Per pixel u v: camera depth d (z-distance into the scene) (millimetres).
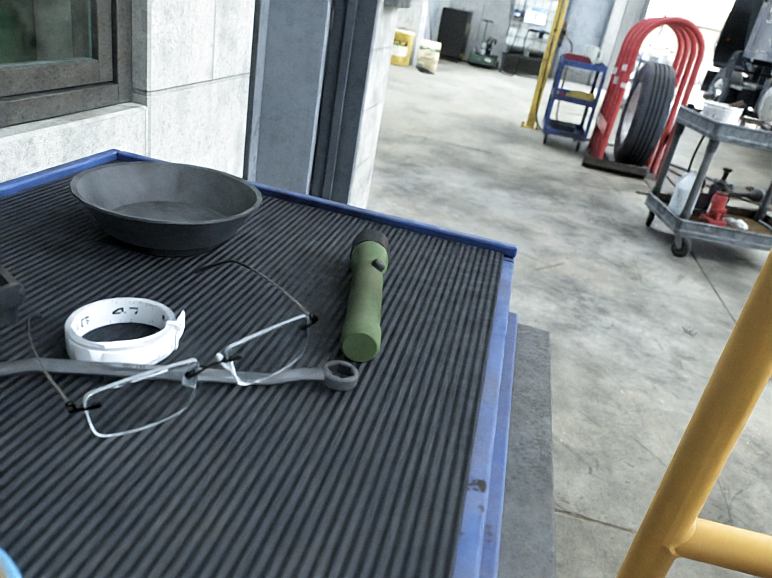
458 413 376
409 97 8094
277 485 299
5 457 286
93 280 444
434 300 511
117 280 450
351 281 476
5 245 468
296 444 327
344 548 273
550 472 436
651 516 1201
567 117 8975
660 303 3248
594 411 2227
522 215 4236
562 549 1620
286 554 265
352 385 373
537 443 463
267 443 324
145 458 300
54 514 263
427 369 415
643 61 10194
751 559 1173
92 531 258
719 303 3394
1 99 689
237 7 1096
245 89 1211
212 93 1086
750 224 4316
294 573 257
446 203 4182
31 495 269
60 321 391
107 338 383
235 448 317
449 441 351
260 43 1201
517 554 365
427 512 300
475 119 7439
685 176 4183
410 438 348
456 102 8416
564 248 3771
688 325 3055
